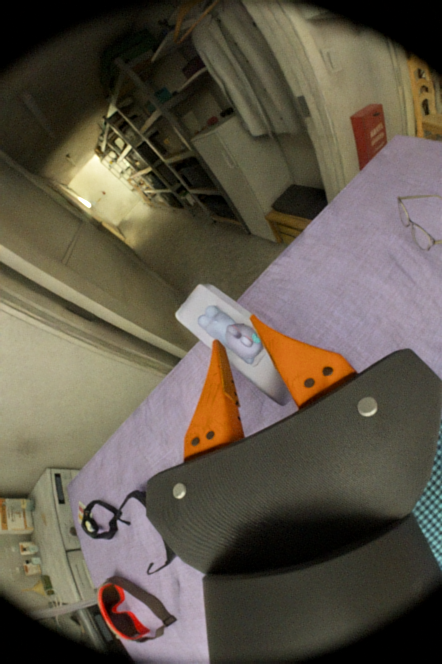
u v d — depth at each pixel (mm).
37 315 369
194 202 2603
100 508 391
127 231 4471
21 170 633
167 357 872
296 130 668
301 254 387
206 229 2307
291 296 362
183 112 1278
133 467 393
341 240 346
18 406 444
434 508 115
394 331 239
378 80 308
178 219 2943
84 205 3285
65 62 428
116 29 385
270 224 1411
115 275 827
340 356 73
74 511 440
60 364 465
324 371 71
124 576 265
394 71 229
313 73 280
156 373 667
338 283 319
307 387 72
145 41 510
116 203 5299
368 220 326
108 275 761
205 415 95
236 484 52
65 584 305
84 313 541
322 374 72
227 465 59
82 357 493
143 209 4667
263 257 1605
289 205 1242
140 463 388
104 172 4536
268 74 452
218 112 1081
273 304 377
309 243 387
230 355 163
